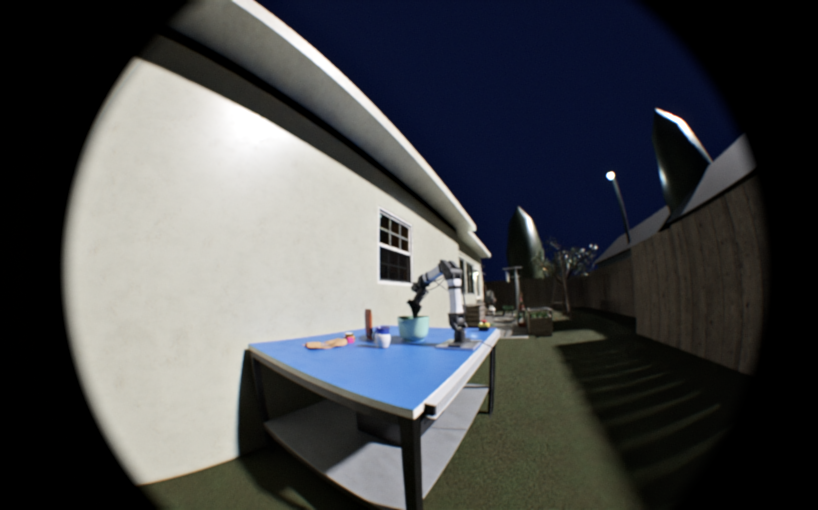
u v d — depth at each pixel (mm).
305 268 1420
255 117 1002
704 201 2367
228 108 818
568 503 461
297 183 1369
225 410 756
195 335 716
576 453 802
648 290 2551
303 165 1410
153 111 418
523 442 1003
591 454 745
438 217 3980
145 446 300
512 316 8336
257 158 1066
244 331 973
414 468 423
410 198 2999
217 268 868
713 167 2478
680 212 3581
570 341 3435
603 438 834
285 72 987
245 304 1002
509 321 6898
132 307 444
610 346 2613
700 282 1272
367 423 934
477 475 791
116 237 380
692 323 1382
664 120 4164
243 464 672
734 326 681
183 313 677
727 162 1684
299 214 1390
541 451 875
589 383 1651
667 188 4840
